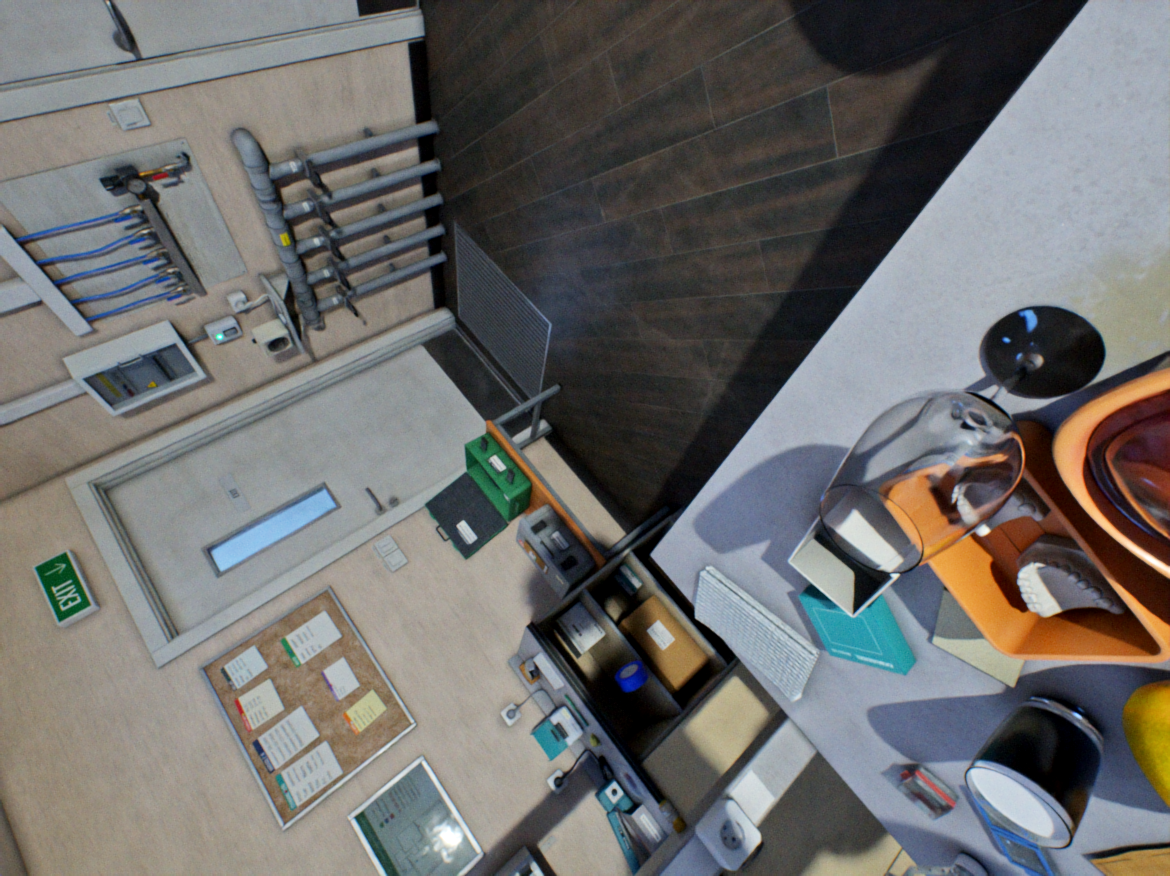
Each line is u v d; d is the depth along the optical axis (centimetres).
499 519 282.6
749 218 153.8
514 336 304.2
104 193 197.8
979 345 42.9
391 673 252.1
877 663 67.3
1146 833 53.4
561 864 228.0
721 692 214.5
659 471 258.8
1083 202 34.2
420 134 251.5
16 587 244.5
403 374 340.7
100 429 266.4
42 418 244.0
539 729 227.8
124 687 233.1
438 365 348.2
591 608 230.1
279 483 294.8
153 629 244.0
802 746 96.0
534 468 264.9
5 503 260.5
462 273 315.3
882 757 81.3
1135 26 29.2
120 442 279.1
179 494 283.5
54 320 218.1
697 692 223.0
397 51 227.1
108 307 227.2
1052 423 41.8
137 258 216.8
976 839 74.0
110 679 233.7
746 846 83.7
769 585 81.4
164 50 180.2
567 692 215.6
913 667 66.7
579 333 252.0
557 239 228.5
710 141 151.1
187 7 176.1
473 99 224.6
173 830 213.4
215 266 243.6
